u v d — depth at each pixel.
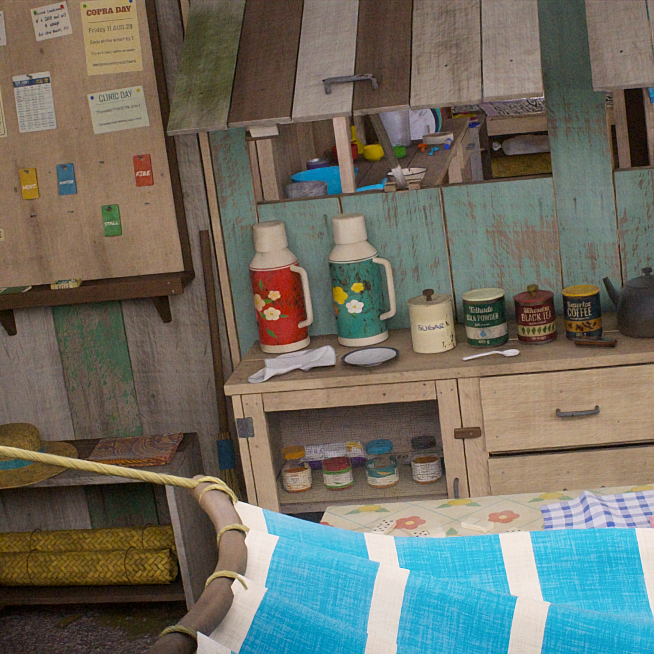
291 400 3.885
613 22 3.423
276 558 1.294
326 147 5.829
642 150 8.180
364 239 4.032
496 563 1.424
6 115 4.177
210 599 1.168
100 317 4.309
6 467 4.158
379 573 1.325
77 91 4.131
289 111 3.424
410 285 4.160
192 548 4.200
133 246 4.226
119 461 4.128
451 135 5.924
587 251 4.066
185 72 3.578
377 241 4.140
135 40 4.070
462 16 3.525
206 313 4.261
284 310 4.067
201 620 1.141
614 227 4.039
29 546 4.375
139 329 4.302
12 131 4.187
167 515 4.444
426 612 1.325
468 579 1.415
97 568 4.220
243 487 4.386
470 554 1.427
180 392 4.335
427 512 2.819
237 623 1.193
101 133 4.153
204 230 4.175
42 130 4.174
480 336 3.904
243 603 1.199
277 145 4.981
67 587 4.287
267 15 3.656
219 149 4.132
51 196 4.221
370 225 4.131
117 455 4.195
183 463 4.192
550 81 3.960
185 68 3.588
